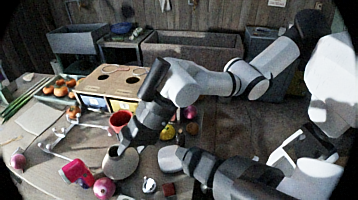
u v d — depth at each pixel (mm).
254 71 459
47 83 1078
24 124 811
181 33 2113
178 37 2155
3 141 711
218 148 1569
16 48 1914
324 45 364
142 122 369
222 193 212
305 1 1581
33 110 904
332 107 370
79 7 2112
